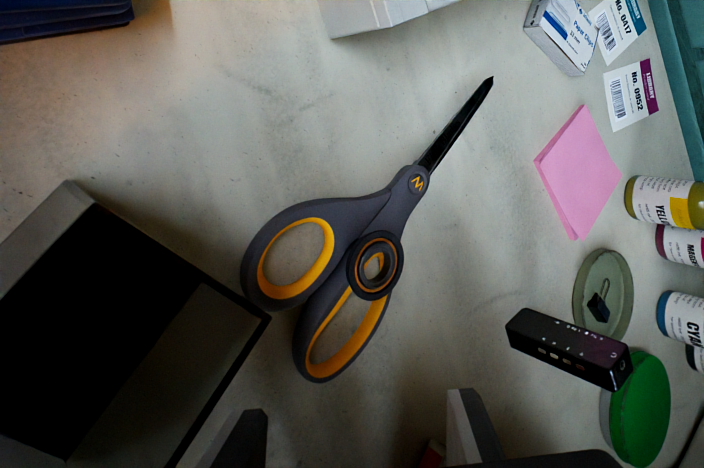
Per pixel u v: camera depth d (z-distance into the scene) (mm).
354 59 321
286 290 266
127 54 242
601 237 457
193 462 237
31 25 203
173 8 258
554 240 417
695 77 566
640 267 489
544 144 425
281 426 264
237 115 271
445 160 356
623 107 507
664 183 467
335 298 277
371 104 324
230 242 260
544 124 428
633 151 509
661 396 442
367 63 326
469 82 380
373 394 298
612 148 486
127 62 242
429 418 320
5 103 212
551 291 406
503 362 365
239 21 278
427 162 332
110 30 239
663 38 578
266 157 278
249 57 279
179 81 255
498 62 403
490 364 357
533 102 423
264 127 279
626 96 513
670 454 479
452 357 337
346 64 317
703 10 540
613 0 521
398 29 345
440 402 327
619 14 525
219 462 110
